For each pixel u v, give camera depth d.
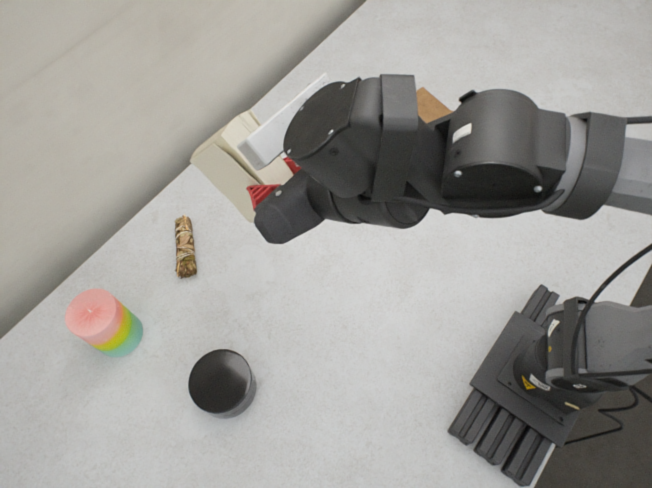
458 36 1.004
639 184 0.273
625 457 1.356
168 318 0.745
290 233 0.401
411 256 0.778
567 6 1.032
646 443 1.371
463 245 0.783
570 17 1.017
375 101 0.279
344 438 0.656
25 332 0.743
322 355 0.709
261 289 0.761
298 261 0.781
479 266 0.765
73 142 0.714
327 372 0.698
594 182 0.269
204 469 0.646
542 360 0.571
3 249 0.721
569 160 0.269
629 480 1.331
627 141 0.285
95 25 0.641
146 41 0.717
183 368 0.708
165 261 0.790
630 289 0.739
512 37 0.997
